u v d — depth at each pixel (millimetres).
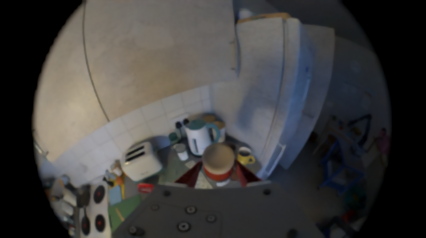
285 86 335
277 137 466
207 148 201
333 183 737
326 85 569
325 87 587
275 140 482
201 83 413
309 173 1212
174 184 99
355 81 550
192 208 56
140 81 277
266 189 68
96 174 491
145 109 604
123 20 131
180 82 362
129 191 489
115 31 138
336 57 722
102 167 522
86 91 164
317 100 718
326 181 794
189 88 395
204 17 262
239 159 621
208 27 295
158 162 596
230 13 291
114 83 224
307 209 776
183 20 237
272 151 526
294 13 587
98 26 86
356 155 457
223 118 838
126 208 379
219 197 69
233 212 52
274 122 465
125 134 581
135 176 512
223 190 78
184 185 98
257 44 340
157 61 278
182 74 351
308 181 1110
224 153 192
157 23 202
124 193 469
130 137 613
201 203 62
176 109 740
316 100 729
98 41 118
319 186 911
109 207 343
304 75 346
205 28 293
